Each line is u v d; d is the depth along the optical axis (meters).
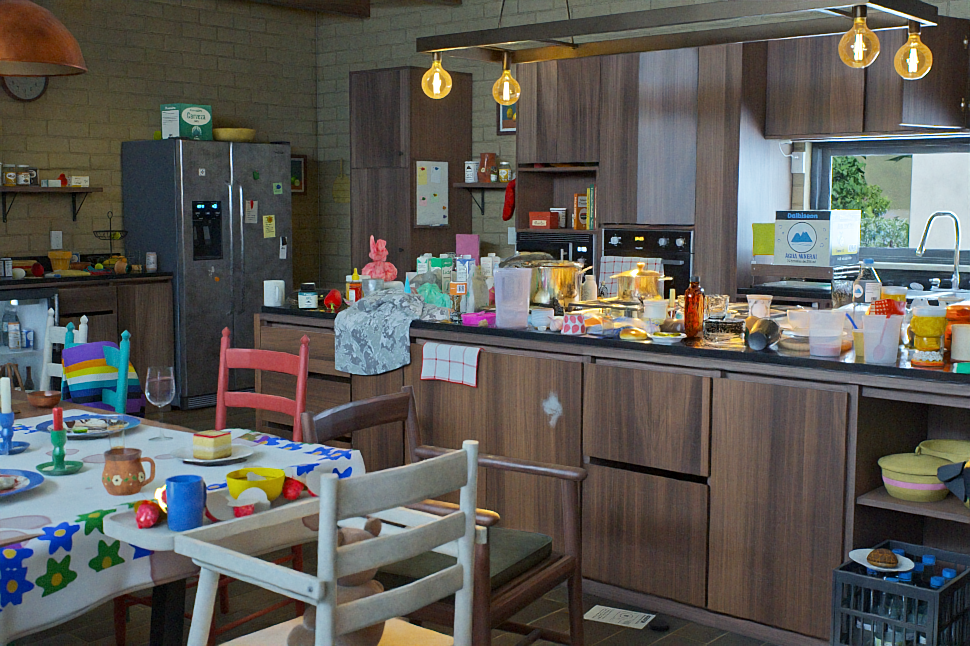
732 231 6.261
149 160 7.715
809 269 6.057
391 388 4.651
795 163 6.643
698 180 6.371
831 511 3.477
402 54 8.604
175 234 7.590
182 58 8.278
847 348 3.706
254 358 3.839
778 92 6.317
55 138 7.593
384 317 4.670
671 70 6.356
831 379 3.445
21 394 3.796
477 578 2.797
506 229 8.090
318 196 9.328
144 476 2.522
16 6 2.691
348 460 2.776
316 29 9.191
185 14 8.269
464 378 4.377
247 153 7.882
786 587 3.593
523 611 3.986
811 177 6.692
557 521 4.156
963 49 5.635
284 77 8.980
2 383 2.907
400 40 8.604
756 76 6.276
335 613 1.917
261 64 8.802
